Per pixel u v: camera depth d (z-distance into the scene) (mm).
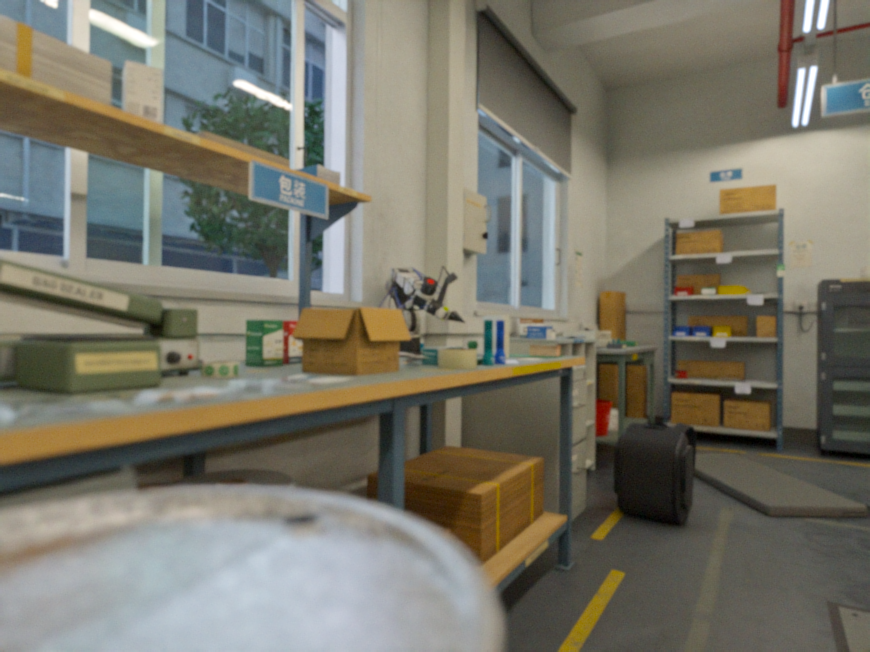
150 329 1129
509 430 2609
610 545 2367
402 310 2167
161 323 1108
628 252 5384
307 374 1193
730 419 4575
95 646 318
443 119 2581
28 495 568
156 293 1452
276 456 1838
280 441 1852
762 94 4833
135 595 378
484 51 3114
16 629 334
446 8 2580
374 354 1216
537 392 2542
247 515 541
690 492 2625
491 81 3191
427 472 1905
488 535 1702
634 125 5368
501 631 1682
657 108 5265
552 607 1831
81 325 1291
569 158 4434
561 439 2150
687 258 4702
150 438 695
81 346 801
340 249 2229
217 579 403
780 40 3683
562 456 2148
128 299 1027
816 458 4057
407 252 2494
